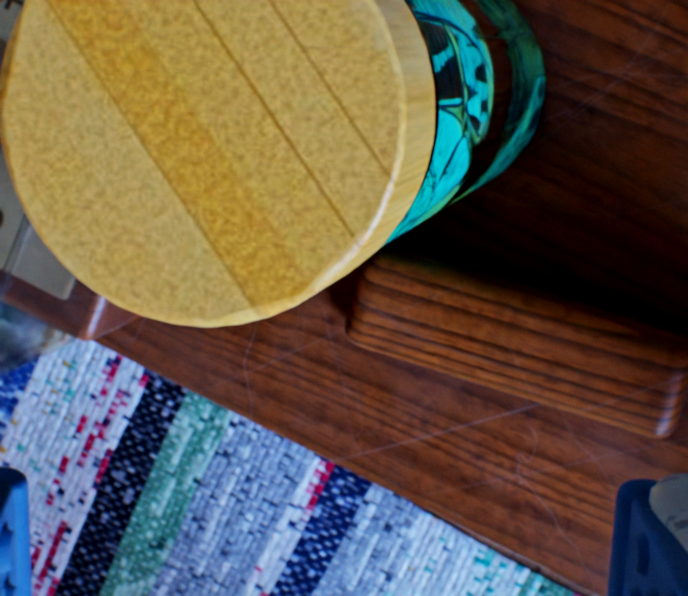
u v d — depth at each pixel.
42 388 1.323
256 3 0.245
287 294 0.252
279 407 0.504
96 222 0.256
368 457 0.501
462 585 1.276
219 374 0.507
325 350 0.498
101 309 0.425
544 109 0.472
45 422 1.327
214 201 0.252
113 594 1.341
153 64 0.250
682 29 0.460
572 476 0.489
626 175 0.470
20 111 0.256
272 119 0.248
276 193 0.250
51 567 1.348
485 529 0.497
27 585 0.116
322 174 0.248
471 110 0.319
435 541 1.274
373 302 0.461
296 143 0.248
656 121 0.466
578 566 0.493
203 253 0.254
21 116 0.256
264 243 0.251
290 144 0.248
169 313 0.256
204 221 0.253
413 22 0.266
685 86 0.463
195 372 0.508
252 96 0.248
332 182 0.247
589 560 0.492
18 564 0.114
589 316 0.452
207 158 0.251
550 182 0.475
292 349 0.500
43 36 0.253
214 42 0.248
